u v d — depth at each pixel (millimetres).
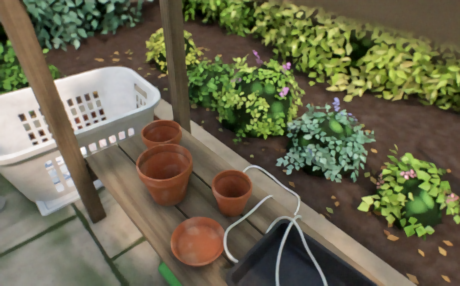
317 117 1135
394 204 921
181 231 680
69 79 1168
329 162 1047
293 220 649
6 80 1272
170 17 802
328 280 611
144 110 1027
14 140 1117
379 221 963
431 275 828
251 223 718
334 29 1427
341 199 1028
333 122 1076
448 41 62
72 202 1033
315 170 1090
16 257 871
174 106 997
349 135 1094
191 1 2386
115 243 919
